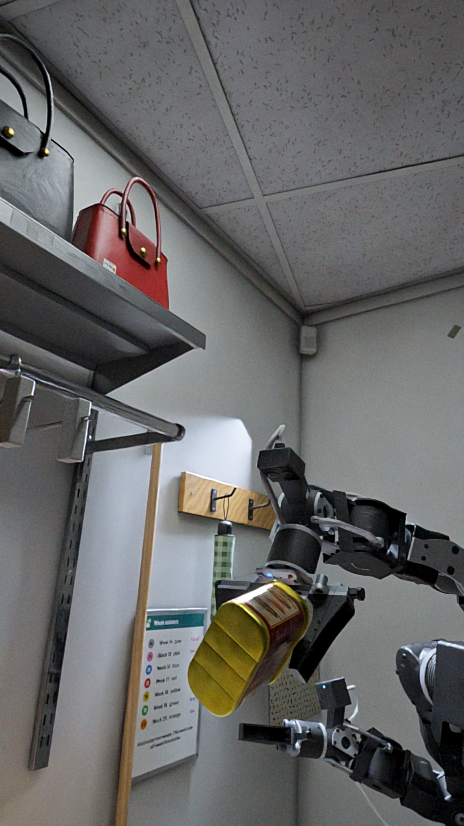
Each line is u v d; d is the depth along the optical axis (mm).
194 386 1328
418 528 601
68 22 953
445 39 944
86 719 917
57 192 719
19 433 427
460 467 1468
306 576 533
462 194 1315
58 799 851
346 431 1714
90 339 921
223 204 1394
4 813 775
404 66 997
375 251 1556
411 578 603
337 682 946
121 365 990
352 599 499
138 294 751
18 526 860
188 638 1159
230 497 1361
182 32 960
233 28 947
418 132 1142
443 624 1376
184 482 1213
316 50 976
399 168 1245
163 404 1215
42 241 619
